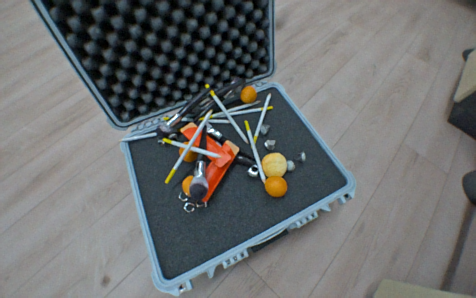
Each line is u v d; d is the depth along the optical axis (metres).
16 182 0.593
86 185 0.595
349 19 1.082
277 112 0.550
